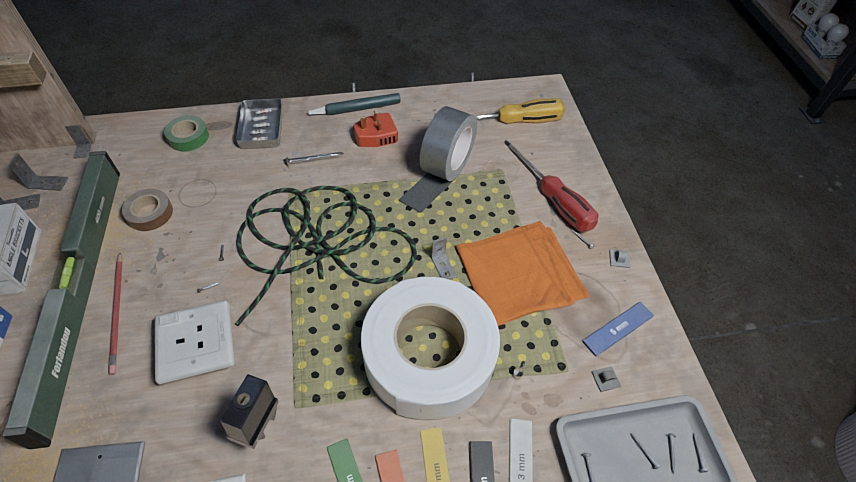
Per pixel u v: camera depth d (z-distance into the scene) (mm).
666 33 2416
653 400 616
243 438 545
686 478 581
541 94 945
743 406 1442
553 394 636
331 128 889
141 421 611
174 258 738
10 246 687
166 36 2351
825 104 2042
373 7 2502
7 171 825
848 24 2201
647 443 602
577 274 732
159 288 711
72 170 828
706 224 1795
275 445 598
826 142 2028
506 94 945
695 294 1640
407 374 589
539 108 878
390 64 2261
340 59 2276
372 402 627
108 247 747
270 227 771
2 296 701
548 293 707
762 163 1961
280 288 713
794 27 2183
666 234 1769
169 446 596
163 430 606
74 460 579
